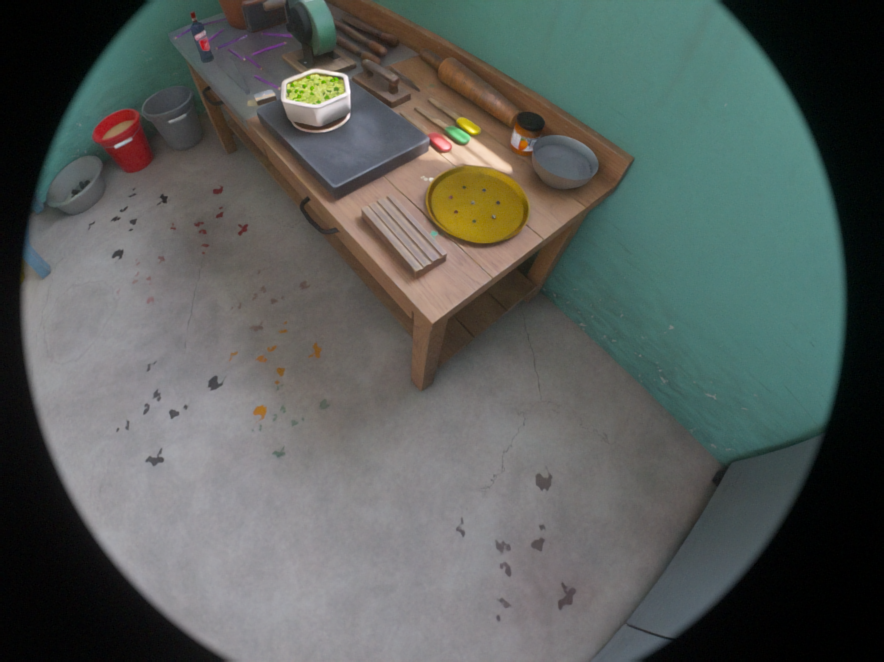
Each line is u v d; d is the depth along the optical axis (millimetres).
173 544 834
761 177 583
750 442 901
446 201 747
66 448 906
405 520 923
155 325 1138
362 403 1070
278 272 1275
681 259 813
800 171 516
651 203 799
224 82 930
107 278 1211
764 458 822
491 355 1175
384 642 775
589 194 794
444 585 851
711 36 515
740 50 489
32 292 1150
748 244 668
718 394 920
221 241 1326
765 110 515
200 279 1238
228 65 979
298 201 1280
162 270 1245
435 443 1028
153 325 1137
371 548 883
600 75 721
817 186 500
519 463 1015
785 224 587
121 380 1036
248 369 1093
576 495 979
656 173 750
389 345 1167
